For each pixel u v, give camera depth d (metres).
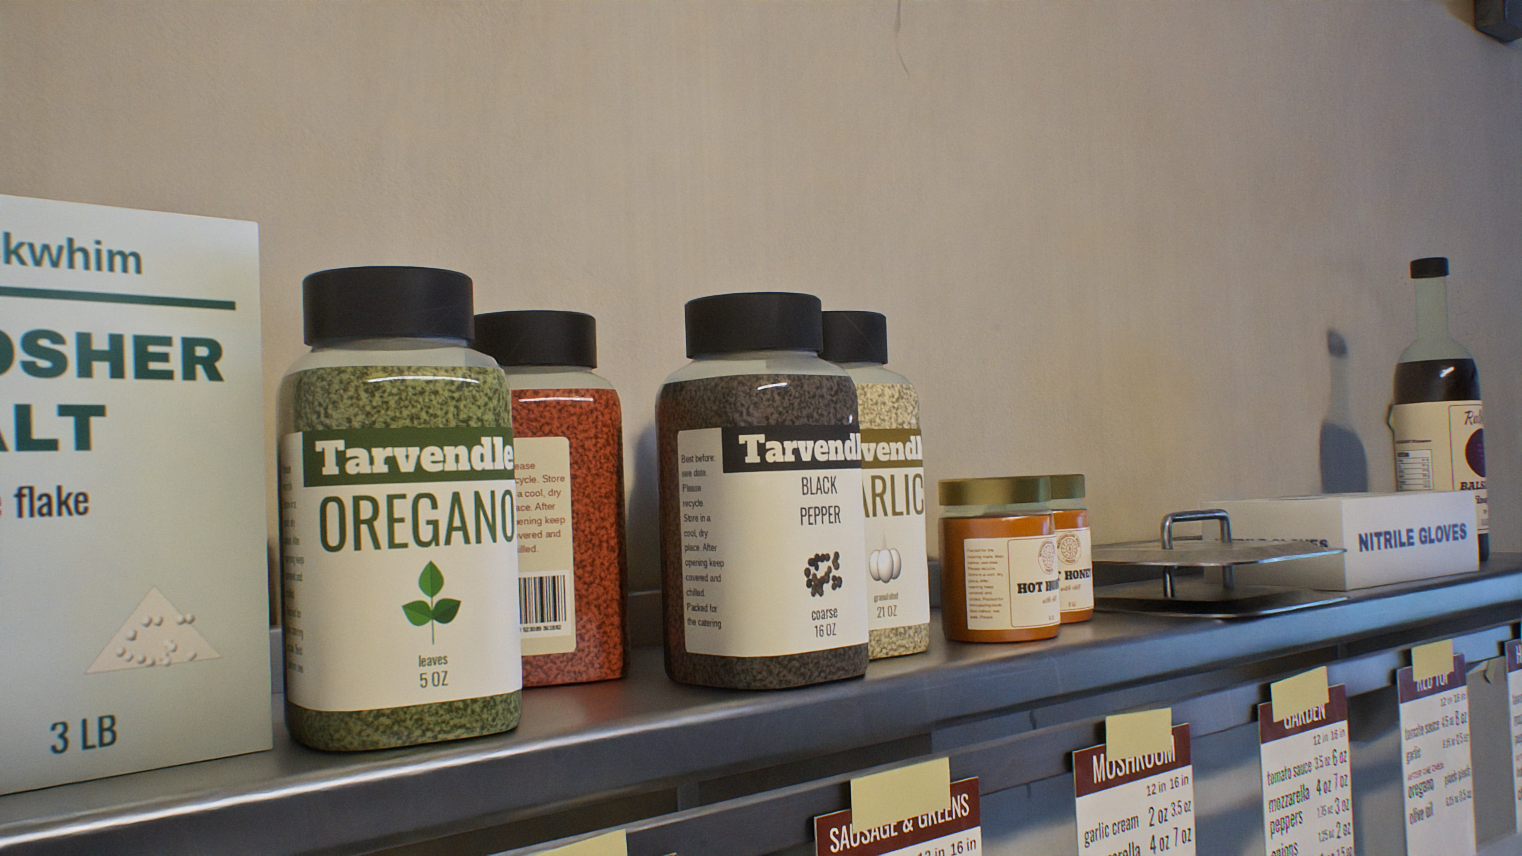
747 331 0.704
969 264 1.150
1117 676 0.851
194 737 0.552
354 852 0.532
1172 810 0.805
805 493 0.696
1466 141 1.803
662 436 0.727
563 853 0.538
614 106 0.923
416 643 0.568
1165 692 1.302
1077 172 1.253
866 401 0.787
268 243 0.766
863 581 0.724
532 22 0.885
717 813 0.593
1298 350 1.494
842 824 0.635
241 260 0.576
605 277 0.912
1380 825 1.560
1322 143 1.552
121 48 0.721
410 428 0.571
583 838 0.551
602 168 0.914
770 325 0.705
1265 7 1.485
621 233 0.922
